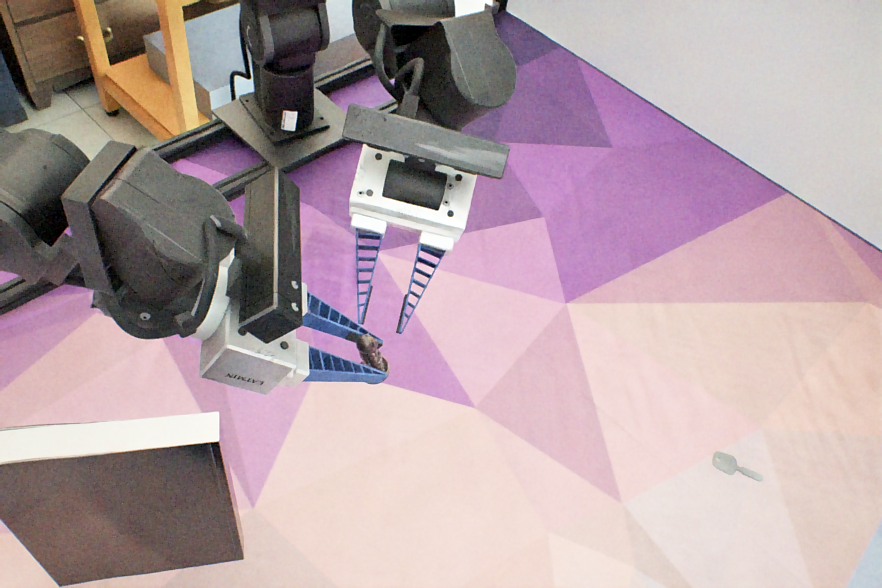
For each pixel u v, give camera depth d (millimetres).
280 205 469
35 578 561
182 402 672
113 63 2155
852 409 780
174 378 687
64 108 2101
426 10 583
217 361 467
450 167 548
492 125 1002
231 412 673
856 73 869
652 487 686
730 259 901
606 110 1064
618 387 754
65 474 426
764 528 676
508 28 1168
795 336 835
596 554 637
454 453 679
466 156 530
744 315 844
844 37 859
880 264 935
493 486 664
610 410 734
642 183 969
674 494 685
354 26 609
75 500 454
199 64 1915
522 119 1021
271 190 476
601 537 648
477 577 610
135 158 399
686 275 872
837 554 670
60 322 707
